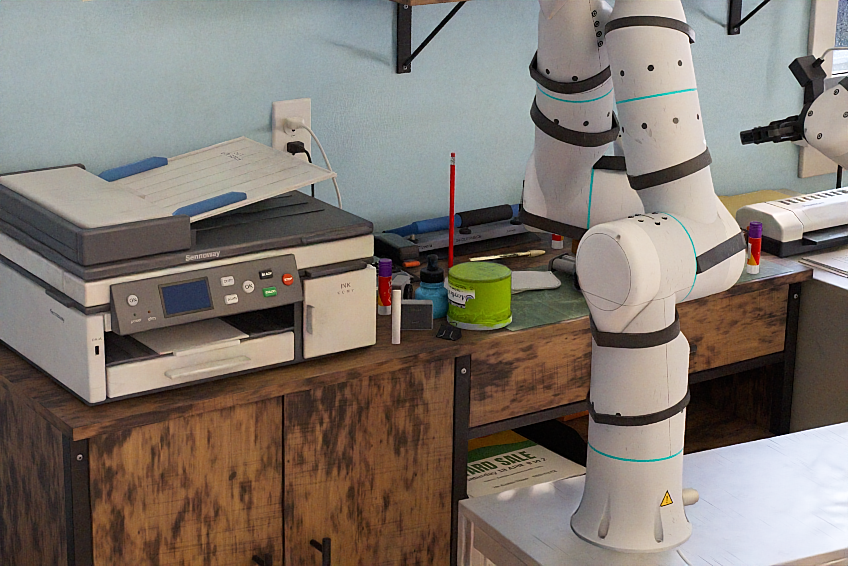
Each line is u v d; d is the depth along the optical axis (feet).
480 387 9.025
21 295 8.331
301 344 8.433
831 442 9.109
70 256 7.840
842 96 8.610
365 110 10.060
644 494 7.882
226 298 8.044
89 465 7.903
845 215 10.643
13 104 8.903
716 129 11.585
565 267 9.788
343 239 8.428
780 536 8.079
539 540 8.001
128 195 8.252
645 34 7.696
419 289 9.164
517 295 9.515
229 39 9.477
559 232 8.573
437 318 9.155
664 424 7.812
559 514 8.257
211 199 8.201
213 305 8.016
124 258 7.847
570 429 9.857
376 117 10.112
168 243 7.947
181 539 8.260
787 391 10.292
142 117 9.310
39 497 8.230
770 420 10.386
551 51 8.064
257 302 8.132
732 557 7.874
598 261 7.662
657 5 7.732
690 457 8.900
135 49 9.193
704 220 7.786
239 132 9.649
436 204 10.495
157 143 9.395
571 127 8.234
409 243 9.695
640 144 7.763
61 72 9.001
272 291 8.168
